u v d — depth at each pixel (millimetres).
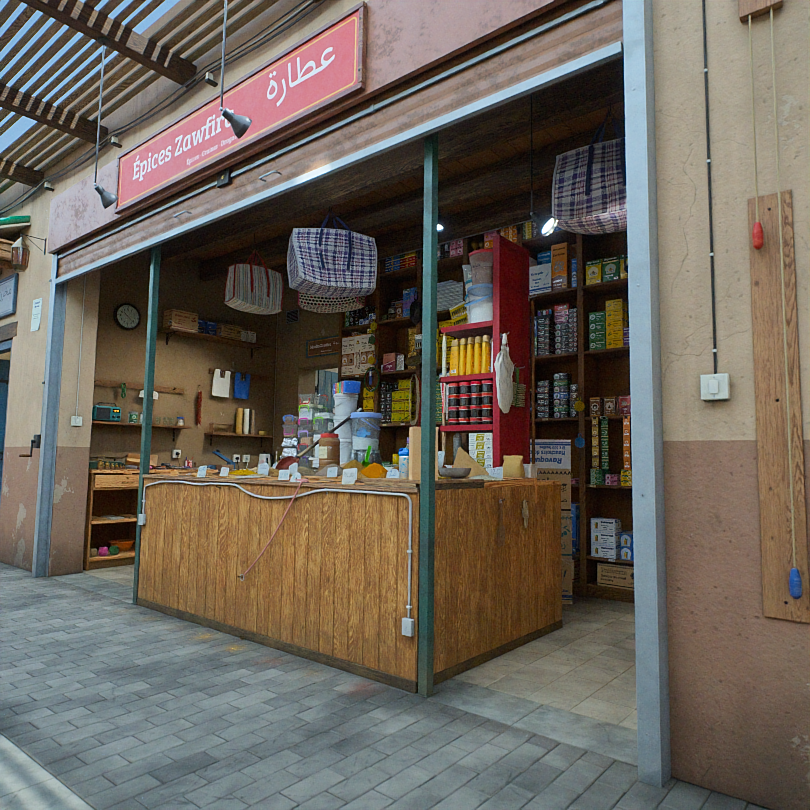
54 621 3746
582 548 4709
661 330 2119
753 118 1960
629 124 2149
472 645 3011
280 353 7707
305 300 5629
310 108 3134
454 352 4140
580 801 1837
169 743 2169
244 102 3535
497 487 3261
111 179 4611
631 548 4496
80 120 4900
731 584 1922
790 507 1832
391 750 2141
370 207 5324
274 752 2114
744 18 2010
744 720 1870
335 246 4949
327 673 2902
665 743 1959
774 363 1889
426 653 2640
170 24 3853
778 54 1958
